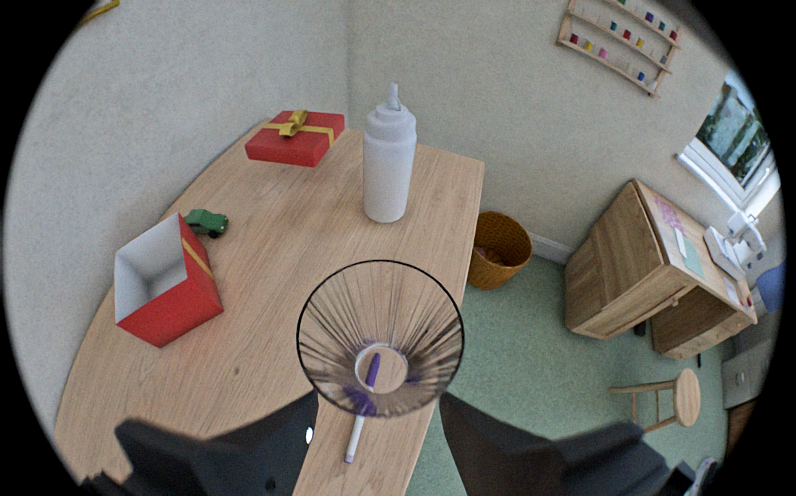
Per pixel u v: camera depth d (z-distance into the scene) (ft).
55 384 0.510
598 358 3.659
